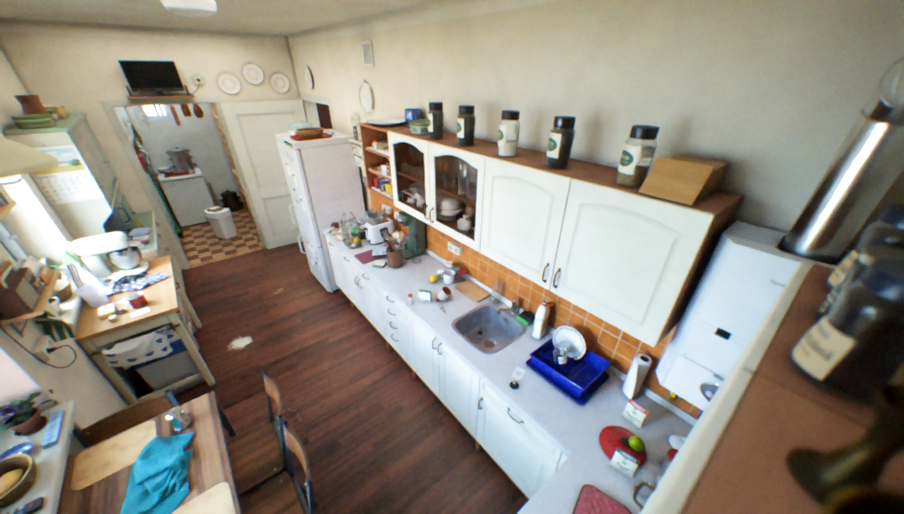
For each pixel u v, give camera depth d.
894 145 0.772
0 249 1.713
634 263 1.230
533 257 1.619
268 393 1.891
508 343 2.013
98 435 1.616
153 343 2.317
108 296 2.436
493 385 1.756
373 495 2.044
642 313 1.270
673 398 1.530
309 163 3.123
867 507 0.218
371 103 2.903
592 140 1.509
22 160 1.212
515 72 1.707
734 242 1.018
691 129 1.210
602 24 1.324
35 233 2.398
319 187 3.275
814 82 0.951
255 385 2.749
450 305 2.338
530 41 1.587
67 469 1.469
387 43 2.482
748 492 0.336
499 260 1.825
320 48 3.403
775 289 0.970
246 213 6.018
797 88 0.980
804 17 0.927
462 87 2.032
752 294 1.018
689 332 1.202
